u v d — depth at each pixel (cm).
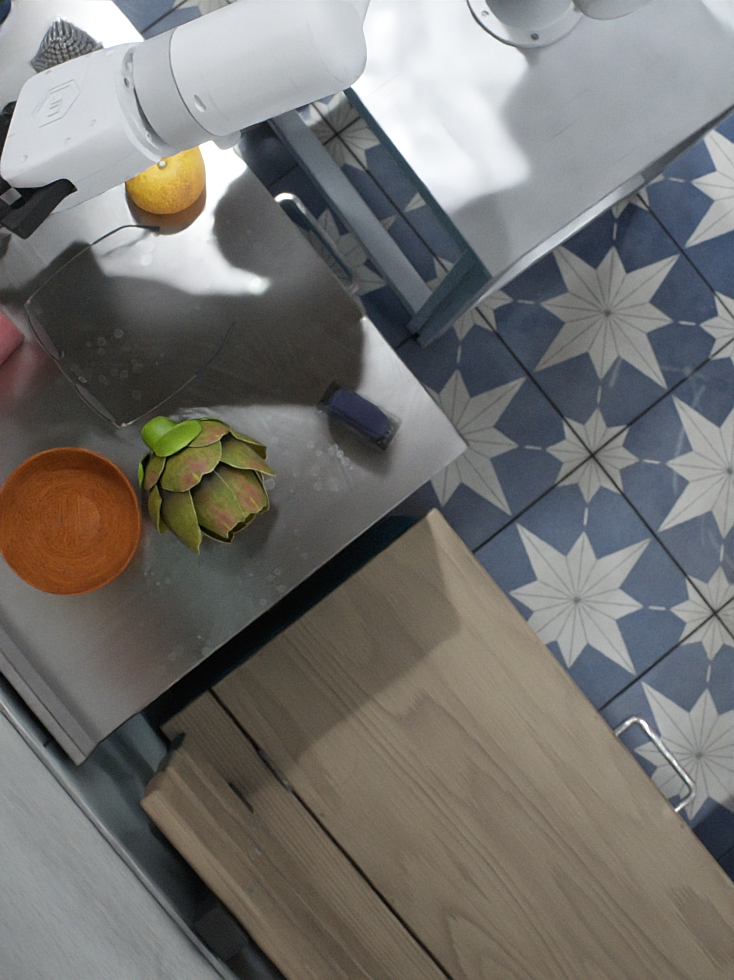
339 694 163.7
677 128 144.9
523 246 143.5
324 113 210.3
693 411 213.1
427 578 164.6
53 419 121.6
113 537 120.1
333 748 163.5
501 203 143.4
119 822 118.4
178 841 112.6
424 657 164.4
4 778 99.4
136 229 122.4
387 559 164.4
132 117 88.6
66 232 122.0
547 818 165.0
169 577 122.0
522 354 211.5
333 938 133.4
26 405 121.4
